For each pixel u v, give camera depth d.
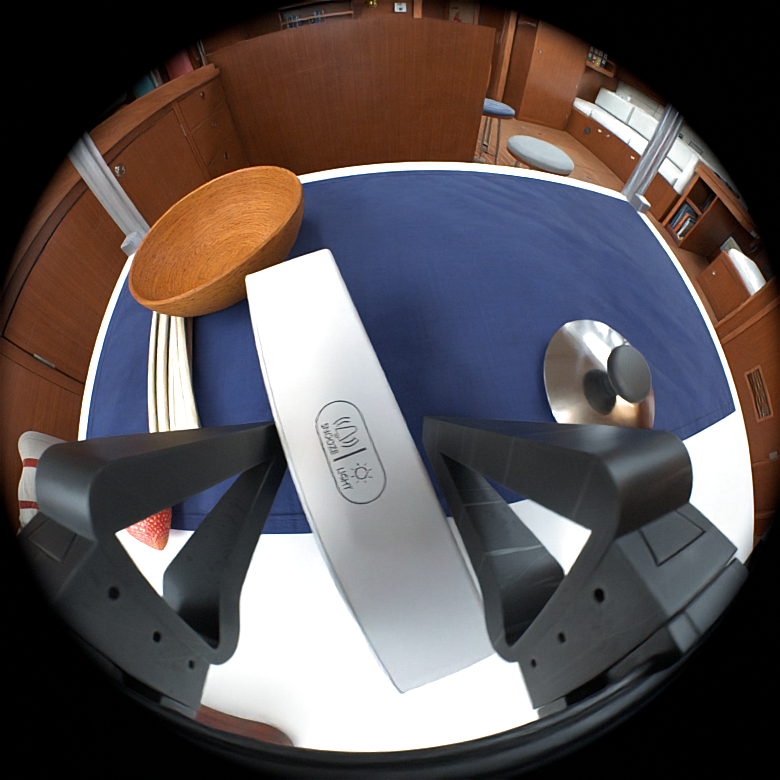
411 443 0.078
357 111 0.824
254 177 0.148
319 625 0.110
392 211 0.192
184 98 0.366
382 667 0.056
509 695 0.090
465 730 0.082
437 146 1.042
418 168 0.218
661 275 0.181
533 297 0.166
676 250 1.305
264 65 0.506
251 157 0.925
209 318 0.165
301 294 0.093
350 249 0.179
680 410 0.139
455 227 0.186
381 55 0.564
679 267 0.191
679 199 1.082
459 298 0.165
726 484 0.118
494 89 1.856
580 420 0.129
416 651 0.058
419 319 0.160
